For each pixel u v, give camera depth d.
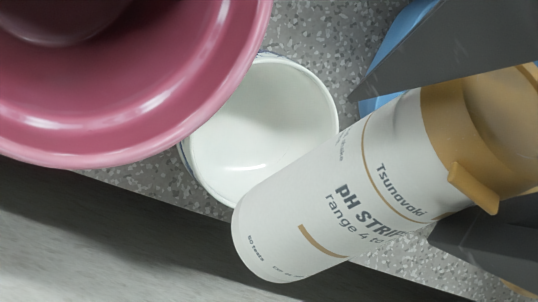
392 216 0.188
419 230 0.505
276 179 0.220
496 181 0.164
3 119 0.309
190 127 0.304
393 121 0.181
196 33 0.337
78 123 0.323
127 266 0.475
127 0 0.397
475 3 0.132
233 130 0.439
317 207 0.201
